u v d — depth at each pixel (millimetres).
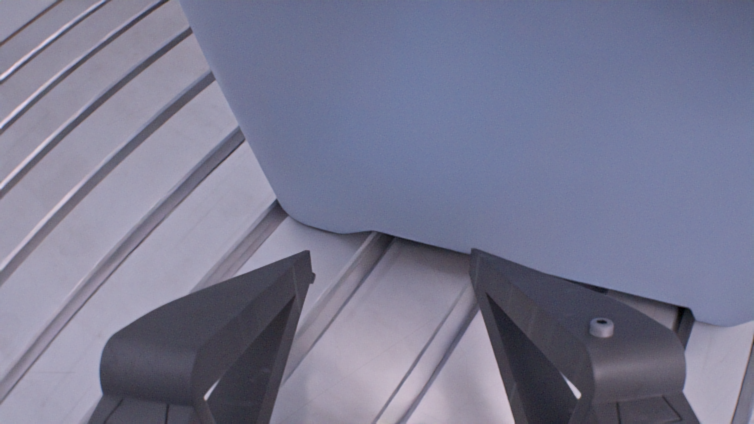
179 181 209
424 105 101
